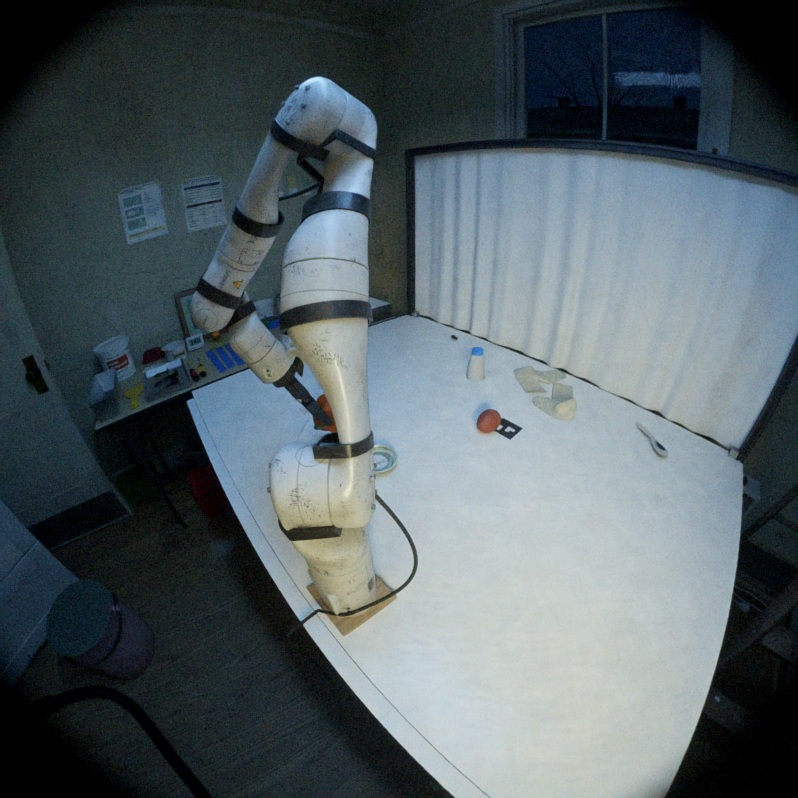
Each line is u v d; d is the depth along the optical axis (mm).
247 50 1045
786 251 441
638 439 806
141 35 705
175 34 795
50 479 1057
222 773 549
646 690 298
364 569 404
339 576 378
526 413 937
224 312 442
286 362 566
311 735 711
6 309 730
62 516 1138
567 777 223
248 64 1094
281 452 323
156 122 992
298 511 303
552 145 793
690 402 803
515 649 405
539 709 317
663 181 629
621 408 939
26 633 661
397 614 473
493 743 285
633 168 680
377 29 1343
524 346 1267
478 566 545
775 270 482
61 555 1126
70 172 841
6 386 813
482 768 256
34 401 921
